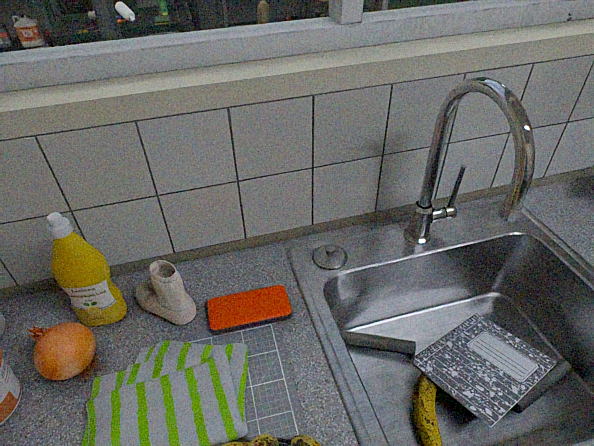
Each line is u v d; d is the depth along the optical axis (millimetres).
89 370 631
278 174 761
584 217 888
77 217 703
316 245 842
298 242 854
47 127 602
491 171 906
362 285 823
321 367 642
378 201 871
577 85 819
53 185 655
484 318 892
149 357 657
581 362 788
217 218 784
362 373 816
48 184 652
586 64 792
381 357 841
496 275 924
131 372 631
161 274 699
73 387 628
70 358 596
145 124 634
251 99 659
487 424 682
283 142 720
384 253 820
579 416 742
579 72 800
